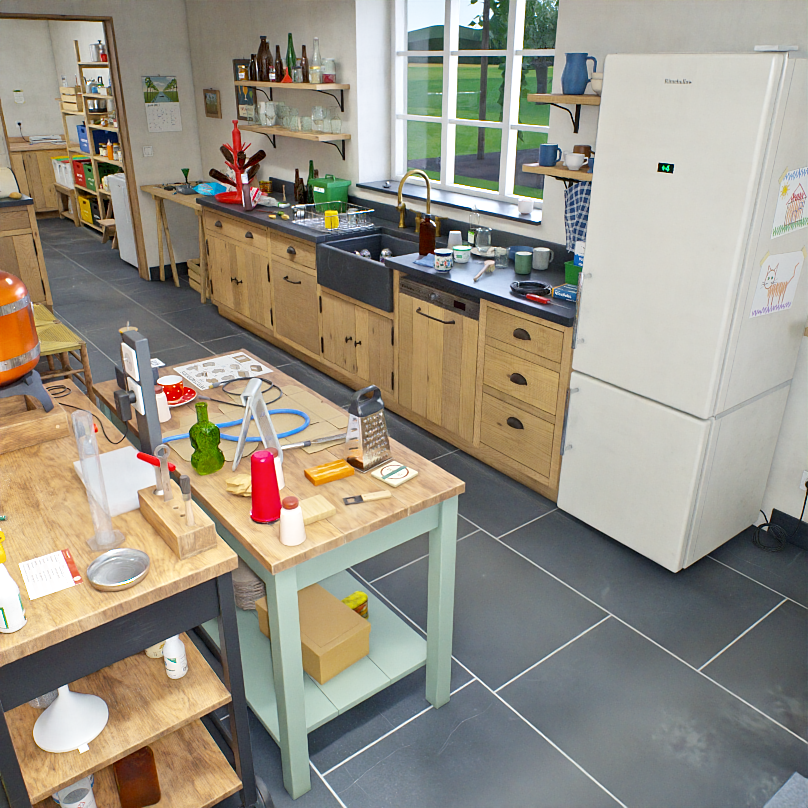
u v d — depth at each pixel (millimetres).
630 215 2582
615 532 3016
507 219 3876
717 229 2344
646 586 2843
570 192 3409
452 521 2034
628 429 2828
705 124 2288
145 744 1637
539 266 3595
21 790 1477
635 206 2557
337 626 2232
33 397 2162
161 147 6458
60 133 9692
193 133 6588
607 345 2805
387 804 2006
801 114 2266
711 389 2511
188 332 5488
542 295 3198
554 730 2229
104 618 1449
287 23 5067
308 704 2111
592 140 3375
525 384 3262
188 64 6366
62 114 8424
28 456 1994
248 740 1833
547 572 2921
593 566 2955
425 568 2940
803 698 2344
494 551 3044
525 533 3161
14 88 9211
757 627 2639
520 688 2378
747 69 2149
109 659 1516
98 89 7605
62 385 2417
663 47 2997
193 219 6850
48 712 1632
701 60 2248
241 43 5620
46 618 1415
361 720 2261
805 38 2582
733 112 2212
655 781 2072
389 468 2037
